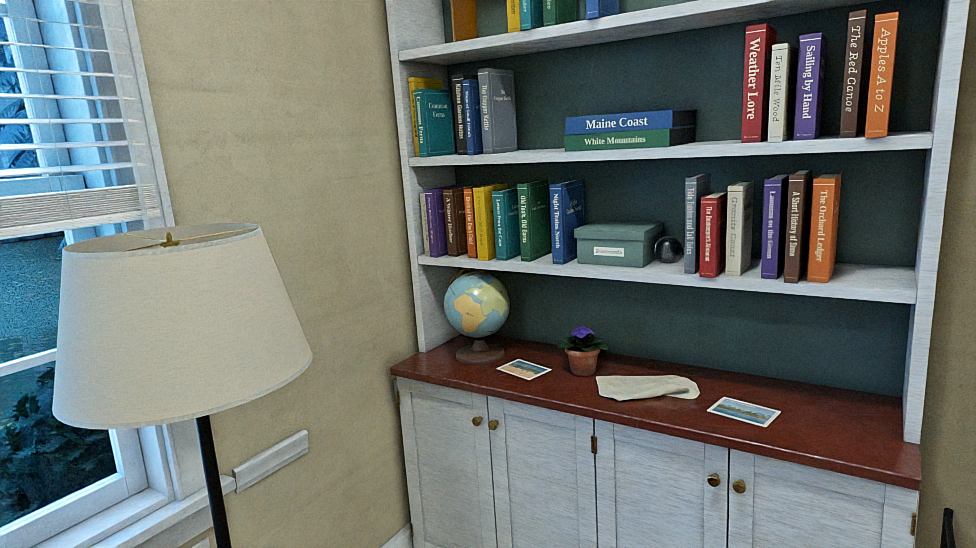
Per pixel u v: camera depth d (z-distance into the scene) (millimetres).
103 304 928
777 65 1362
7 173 1087
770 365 1762
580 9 1829
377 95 1936
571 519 1798
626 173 1864
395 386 2099
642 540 1681
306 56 1695
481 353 2037
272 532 1715
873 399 1600
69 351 953
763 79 1402
